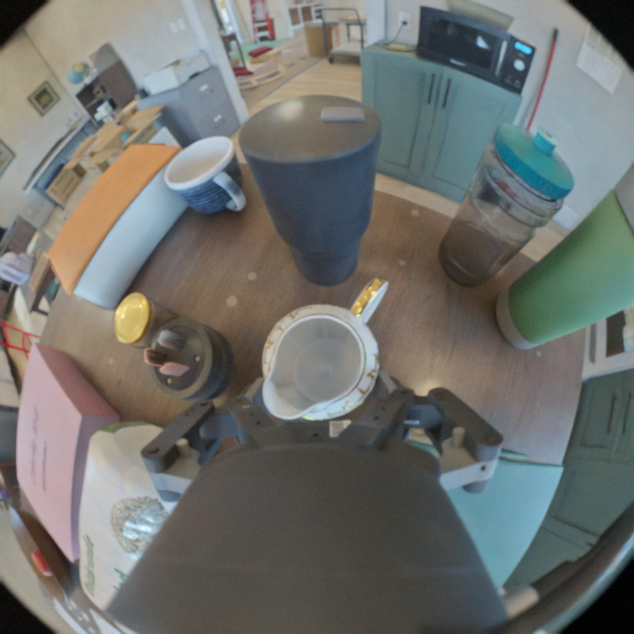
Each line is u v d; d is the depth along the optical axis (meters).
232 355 0.210
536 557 0.415
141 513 0.109
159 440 0.083
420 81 0.717
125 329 0.219
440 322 0.241
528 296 0.171
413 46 0.700
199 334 0.182
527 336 0.187
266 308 0.270
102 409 0.235
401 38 0.716
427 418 0.112
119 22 0.592
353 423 0.084
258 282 0.281
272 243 0.295
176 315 0.284
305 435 0.093
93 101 1.426
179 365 0.164
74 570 0.149
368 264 0.271
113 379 0.270
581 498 0.415
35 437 0.185
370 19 0.653
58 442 0.179
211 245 0.308
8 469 0.734
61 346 0.305
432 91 0.733
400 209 0.289
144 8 0.534
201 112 1.408
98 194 0.267
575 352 0.197
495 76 0.483
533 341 0.185
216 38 1.008
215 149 0.282
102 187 0.272
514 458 0.139
